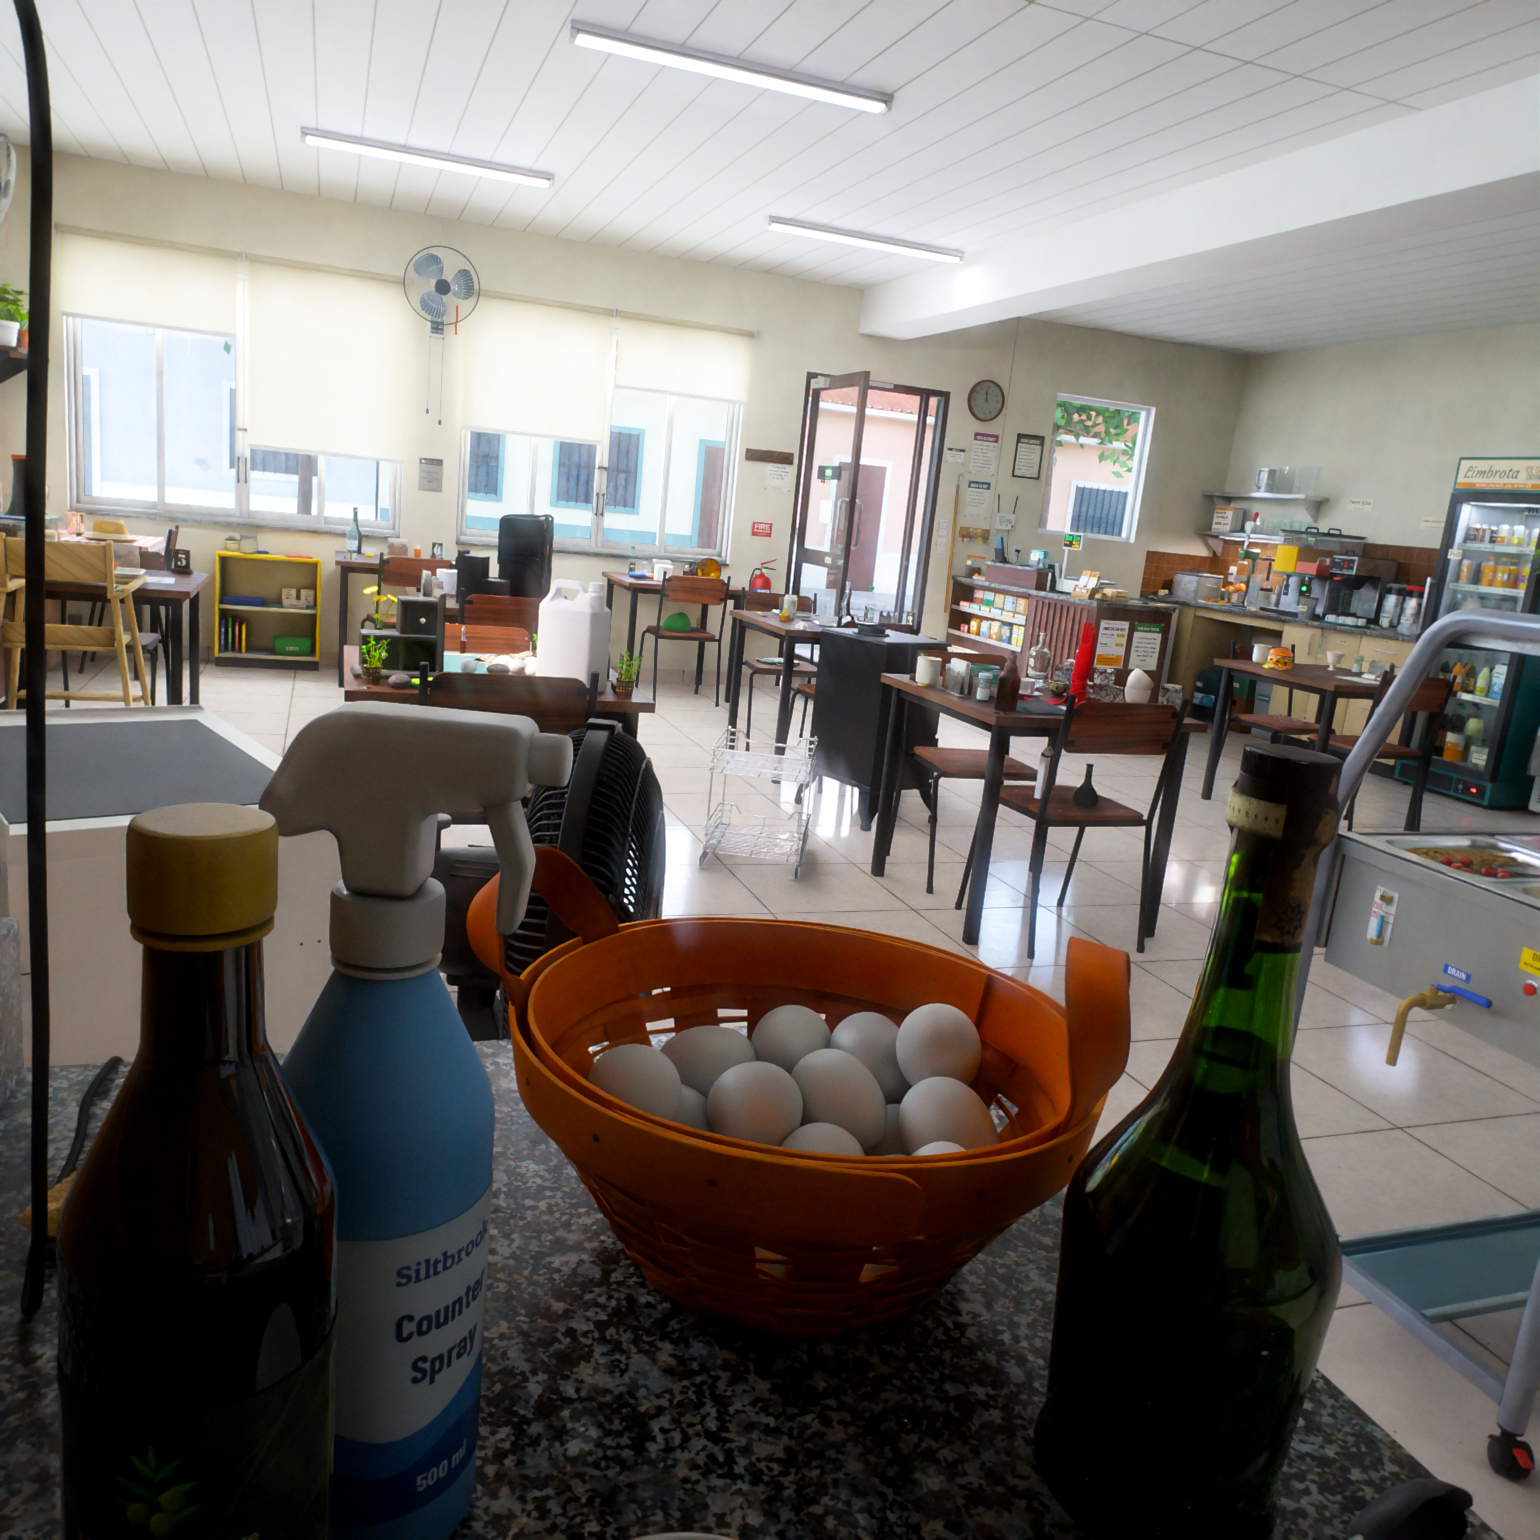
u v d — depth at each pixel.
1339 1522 0.452
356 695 3.009
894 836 5.050
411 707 0.364
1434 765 7.196
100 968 1.939
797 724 7.441
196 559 7.456
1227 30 3.658
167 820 0.267
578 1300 0.533
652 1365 0.498
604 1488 0.434
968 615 9.309
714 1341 0.515
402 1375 0.372
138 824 0.262
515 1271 0.548
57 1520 0.399
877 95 4.484
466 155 5.964
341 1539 0.379
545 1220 0.588
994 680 4.010
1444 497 7.910
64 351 6.977
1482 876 1.966
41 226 0.318
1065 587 8.048
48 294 0.324
